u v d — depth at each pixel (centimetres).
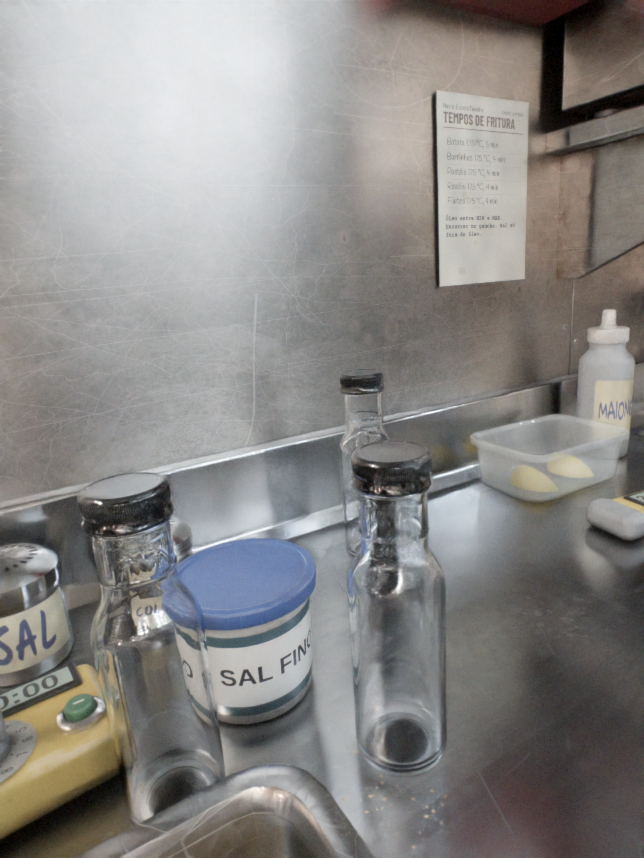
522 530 57.0
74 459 49.7
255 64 50.9
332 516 62.0
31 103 42.9
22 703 31.9
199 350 53.7
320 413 62.1
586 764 30.0
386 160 59.8
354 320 61.9
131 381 50.9
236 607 32.1
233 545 39.6
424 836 26.8
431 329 67.7
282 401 59.3
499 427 74.3
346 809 28.5
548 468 71.2
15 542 46.4
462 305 69.4
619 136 64.4
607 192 68.8
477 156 65.4
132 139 47.0
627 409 73.3
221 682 33.3
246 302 55.1
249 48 50.4
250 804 22.5
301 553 37.5
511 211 69.9
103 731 29.9
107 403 50.2
